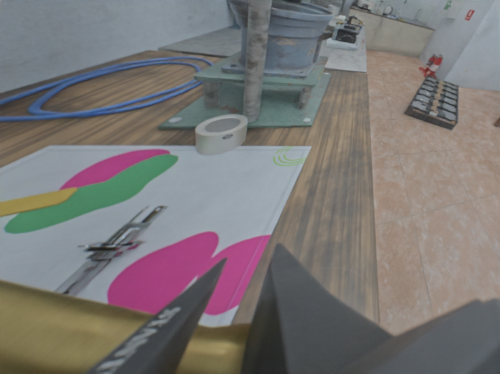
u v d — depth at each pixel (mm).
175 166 276
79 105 317
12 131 258
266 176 300
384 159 1184
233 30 781
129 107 334
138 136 300
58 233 192
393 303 639
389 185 1032
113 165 256
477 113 2183
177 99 386
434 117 1667
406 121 1627
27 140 254
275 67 393
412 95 2117
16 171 224
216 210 244
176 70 463
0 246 176
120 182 242
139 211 223
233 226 235
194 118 348
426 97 1946
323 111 484
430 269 752
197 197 251
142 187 244
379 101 1796
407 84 2356
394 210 919
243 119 332
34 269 170
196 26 641
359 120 493
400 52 3491
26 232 187
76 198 218
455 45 2626
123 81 388
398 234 831
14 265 169
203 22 666
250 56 303
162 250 202
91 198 221
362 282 224
